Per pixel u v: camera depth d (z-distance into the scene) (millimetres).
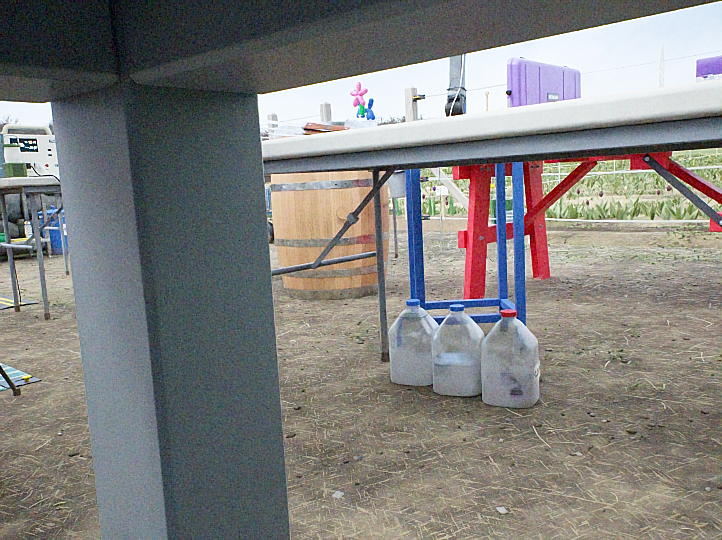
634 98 904
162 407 130
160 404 130
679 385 1848
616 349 2239
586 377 1959
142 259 126
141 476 137
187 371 133
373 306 3224
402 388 1947
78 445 1652
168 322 129
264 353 149
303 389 1971
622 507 1209
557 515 1191
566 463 1397
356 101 5139
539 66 3146
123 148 124
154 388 129
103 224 133
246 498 147
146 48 114
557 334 2483
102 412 145
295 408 1817
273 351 151
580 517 1181
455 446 1513
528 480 1330
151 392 130
